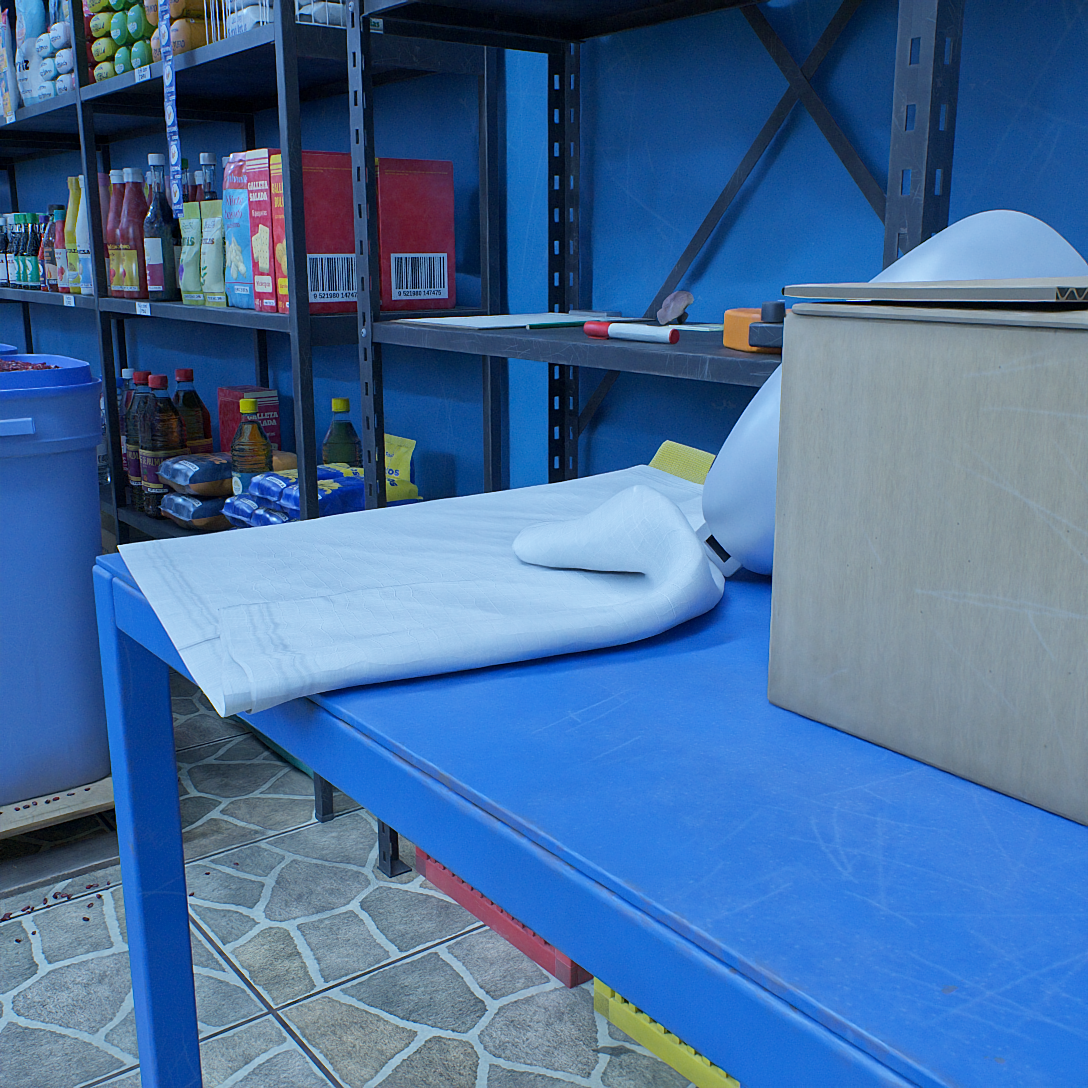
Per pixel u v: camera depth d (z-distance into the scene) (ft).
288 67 5.918
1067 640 0.940
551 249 6.290
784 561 1.166
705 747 1.112
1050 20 4.202
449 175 6.726
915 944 0.797
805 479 1.129
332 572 1.675
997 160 4.437
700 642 1.408
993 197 4.472
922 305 1.035
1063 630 0.941
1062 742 0.957
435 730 1.153
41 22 9.402
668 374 4.066
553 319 5.645
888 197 3.259
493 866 1.010
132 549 1.823
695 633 1.441
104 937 5.746
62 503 6.030
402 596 1.528
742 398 5.630
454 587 1.568
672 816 0.977
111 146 11.875
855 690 1.118
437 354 7.682
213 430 10.853
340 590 1.587
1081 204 4.211
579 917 0.919
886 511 1.060
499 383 7.049
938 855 0.913
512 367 7.054
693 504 2.083
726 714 1.191
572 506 2.101
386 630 1.396
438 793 1.068
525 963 5.528
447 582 1.589
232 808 7.068
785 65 5.029
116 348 12.200
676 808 0.991
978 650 1.006
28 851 6.569
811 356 1.102
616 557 1.553
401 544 1.833
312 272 6.338
